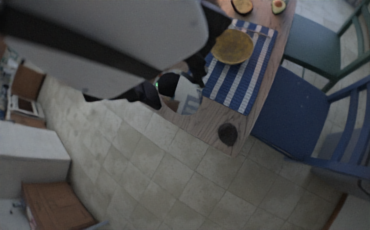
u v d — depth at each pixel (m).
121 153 1.462
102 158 1.533
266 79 0.466
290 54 0.725
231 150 0.458
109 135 1.559
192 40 0.089
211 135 0.487
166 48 0.086
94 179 1.521
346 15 0.950
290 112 0.675
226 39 0.505
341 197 0.734
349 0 0.899
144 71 0.098
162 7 0.059
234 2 0.548
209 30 0.108
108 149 1.528
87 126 1.715
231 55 0.511
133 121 1.491
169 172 1.271
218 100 0.502
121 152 1.465
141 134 1.431
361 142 0.275
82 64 0.067
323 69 0.643
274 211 0.938
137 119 1.480
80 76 0.075
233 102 0.484
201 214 1.110
